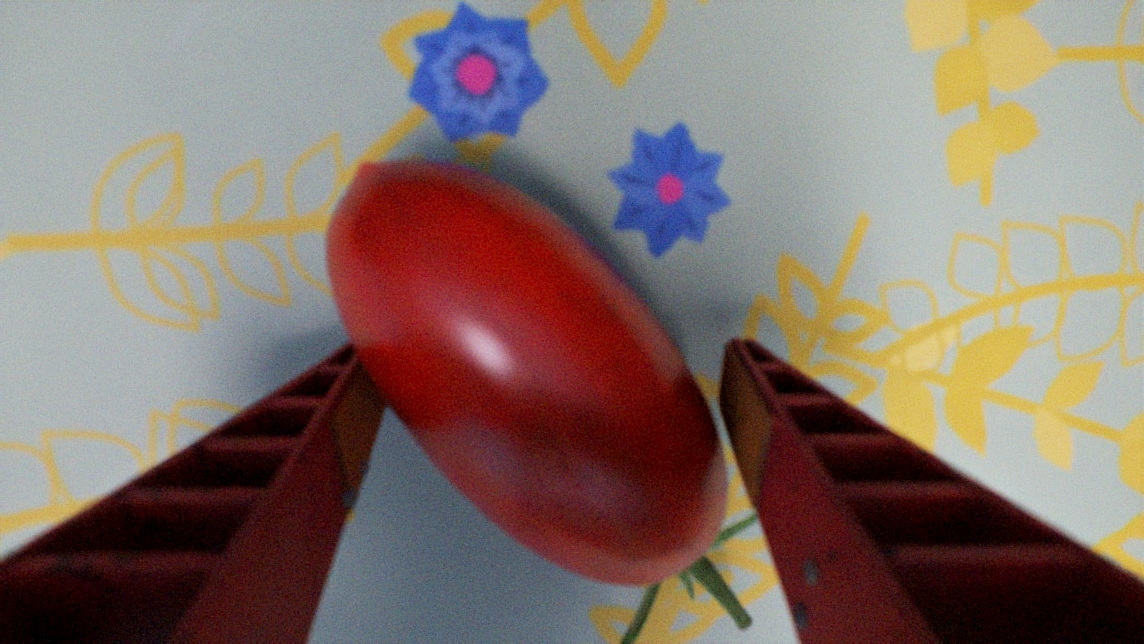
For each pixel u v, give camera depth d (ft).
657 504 0.359
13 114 0.426
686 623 0.520
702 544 0.393
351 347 0.406
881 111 0.504
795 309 0.509
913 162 0.511
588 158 0.477
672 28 0.477
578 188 0.478
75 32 0.426
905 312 0.521
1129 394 0.555
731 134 0.490
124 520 0.275
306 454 0.303
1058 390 0.546
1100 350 0.548
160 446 0.455
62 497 0.450
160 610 0.245
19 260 0.433
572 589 0.504
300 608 0.295
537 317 0.323
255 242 0.452
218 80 0.440
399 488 0.480
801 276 0.507
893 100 0.505
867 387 0.523
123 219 0.439
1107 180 0.535
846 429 0.340
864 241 0.512
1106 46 0.524
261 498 0.269
